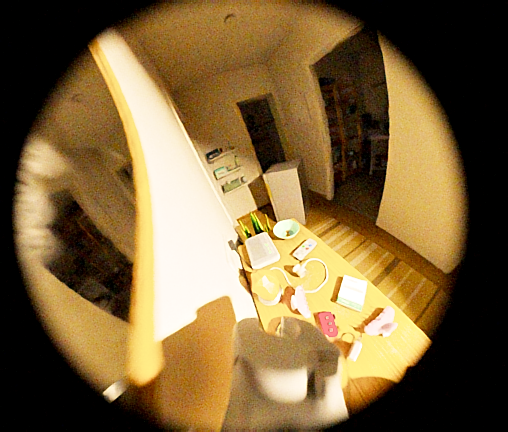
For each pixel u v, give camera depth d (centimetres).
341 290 29.9
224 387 8.0
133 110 17.1
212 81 139.0
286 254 52.7
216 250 33.9
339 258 39.7
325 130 132.4
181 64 89.3
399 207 75.8
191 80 125.0
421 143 41.7
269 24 64.7
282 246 57.5
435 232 46.2
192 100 146.0
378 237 98.5
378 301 22.7
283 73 126.3
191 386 5.8
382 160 182.7
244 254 63.4
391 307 18.5
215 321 15.1
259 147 358.5
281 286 40.9
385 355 12.8
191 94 141.6
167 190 21.2
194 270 17.8
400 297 52.4
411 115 39.9
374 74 122.3
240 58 113.5
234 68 132.7
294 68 107.3
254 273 33.4
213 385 7.3
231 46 87.8
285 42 88.4
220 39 73.8
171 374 5.4
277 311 34.9
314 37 62.1
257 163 211.2
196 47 74.5
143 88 25.7
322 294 33.0
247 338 7.1
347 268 35.3
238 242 99.0
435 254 46.8
